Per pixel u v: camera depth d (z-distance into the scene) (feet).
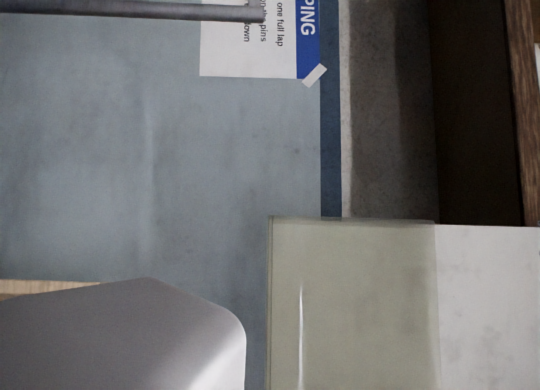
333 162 3.001
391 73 3.135
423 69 3.152
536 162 2.094
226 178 2.948
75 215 2.860
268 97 3.061
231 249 2.868
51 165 2.910
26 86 2.997
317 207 2.942
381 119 3.071
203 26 3.127
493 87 2.355
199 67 3.077
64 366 0.238
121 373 0.241
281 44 3.129
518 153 2.105
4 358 0.235
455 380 1.893
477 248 1.998
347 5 3.213
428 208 2.976
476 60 2.523
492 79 2.365
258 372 2.743
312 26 3.165
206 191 2.927
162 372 0.250
